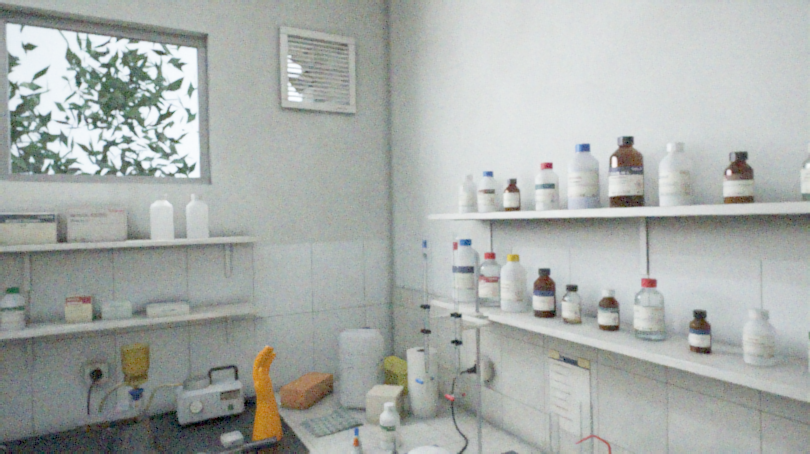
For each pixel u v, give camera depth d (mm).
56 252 1775
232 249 2061
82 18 1848
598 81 1350
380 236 2384
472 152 1844
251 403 2013
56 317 1775
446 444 1611
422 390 1824
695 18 1119
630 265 1278
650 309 1105
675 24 1159
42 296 1756
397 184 2356
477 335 1388
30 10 1771
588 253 1393
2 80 1758
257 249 2109
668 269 1189
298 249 2193
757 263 1021
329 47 2361
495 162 1732
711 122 1094
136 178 1956
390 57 2387
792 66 959
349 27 2308
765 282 1009
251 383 2097
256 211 2107
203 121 2073
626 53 1273
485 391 1795
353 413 1886
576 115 1418
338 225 2282
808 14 935
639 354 1034
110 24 1909
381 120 2386
